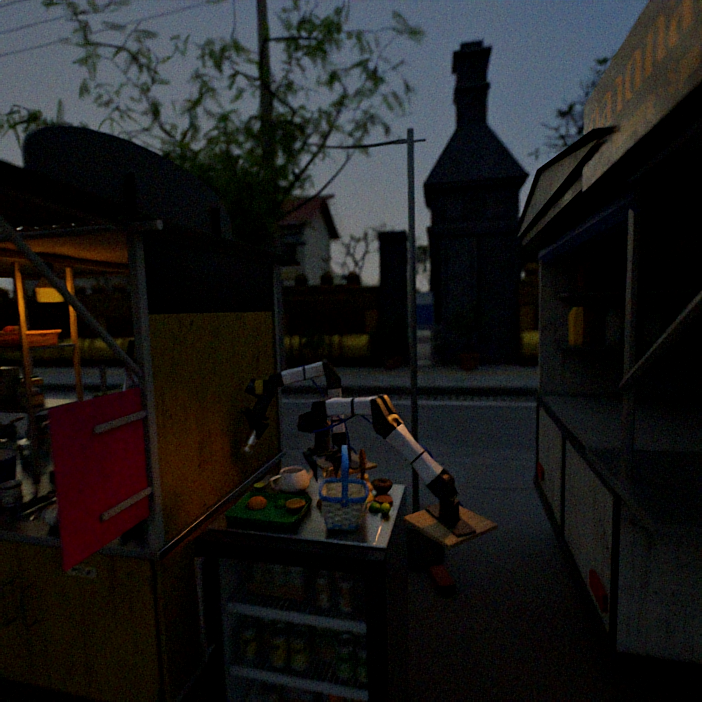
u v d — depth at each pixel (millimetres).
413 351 2607
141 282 1276
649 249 2687
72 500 1063
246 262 1929
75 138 1050
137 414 1267
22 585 1496
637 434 2002
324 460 1950
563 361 2873
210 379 1647
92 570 1410
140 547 1365
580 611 2194
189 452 1518
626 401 1405
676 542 1402
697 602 1404
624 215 1415
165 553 1360
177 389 1456
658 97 899
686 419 2230
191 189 1501
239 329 1865
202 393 1596
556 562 2617
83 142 1072
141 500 1292
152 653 1382
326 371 1823
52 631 1482
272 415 2186
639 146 1037
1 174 908
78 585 1432
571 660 1894
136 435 1274
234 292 1825
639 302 2729
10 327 2020
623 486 1376
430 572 2496
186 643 1493
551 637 2028
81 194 1030
